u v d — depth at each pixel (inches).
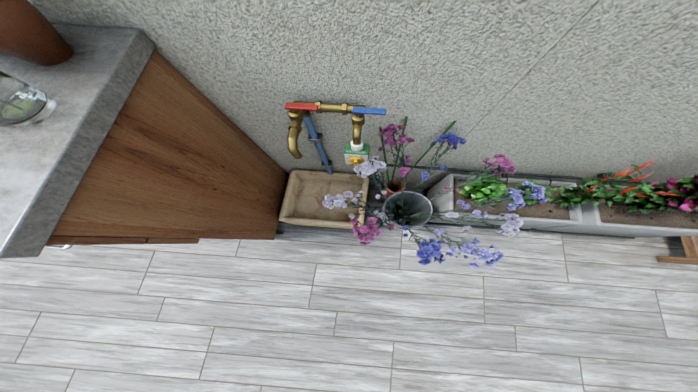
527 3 9.80
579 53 12.00
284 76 15.39
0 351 34.45
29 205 9.21
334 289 37.30
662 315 36.22
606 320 35.98
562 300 36.87
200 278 37.77
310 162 32.48
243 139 24.21
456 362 34.16
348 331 35.41
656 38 10.90
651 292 37.28
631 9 9.73
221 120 20.40
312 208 37.45
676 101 14.97
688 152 21.55
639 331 35.51
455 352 34.57
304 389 33.10
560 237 40.06
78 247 39.29
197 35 12.66
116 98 11.72
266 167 30.39
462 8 10.20
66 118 10.48
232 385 33.20
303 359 34.24
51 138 10.15
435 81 14.81
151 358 34.22
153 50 13.28
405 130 21.41
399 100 17.03
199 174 18.61
